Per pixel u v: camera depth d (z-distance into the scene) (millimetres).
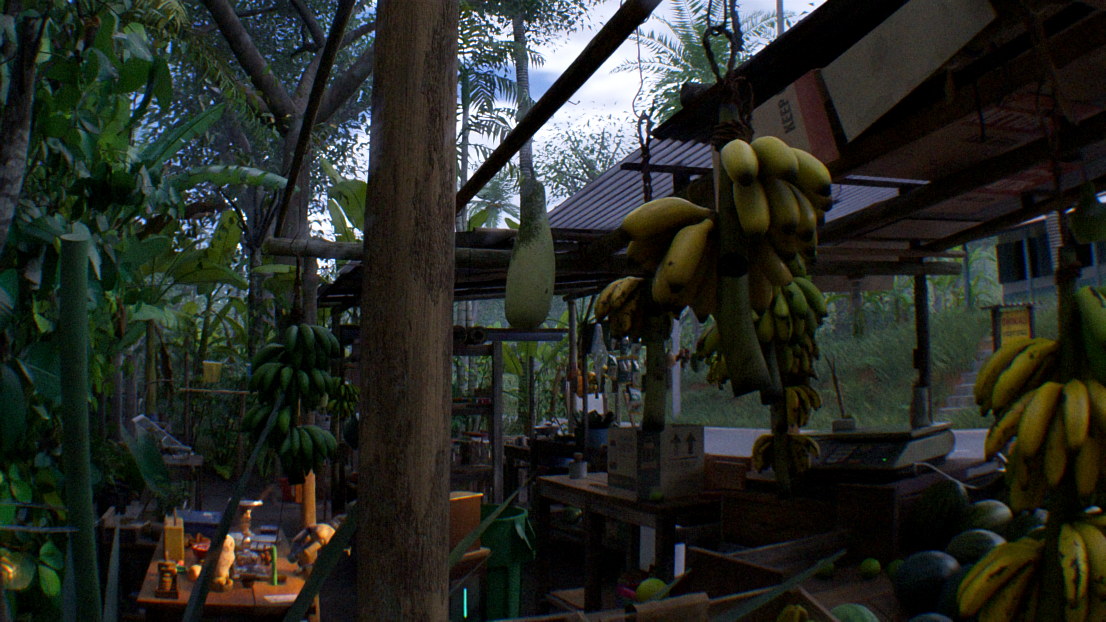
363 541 725
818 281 4151
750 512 2340
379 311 764
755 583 1477
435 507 725
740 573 1532
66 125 2723
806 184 832
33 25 1317
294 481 1971
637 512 2659
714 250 924
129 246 5224
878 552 1744
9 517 2447
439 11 836
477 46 13301
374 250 783
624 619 1243
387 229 780
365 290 783
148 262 11271
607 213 3219
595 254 3180
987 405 1150
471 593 2189
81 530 1147
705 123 2334
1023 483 975
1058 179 1113
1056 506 979
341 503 7074
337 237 11972
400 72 815
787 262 1096
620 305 1347
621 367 2912
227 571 2218
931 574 1366
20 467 2803
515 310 2009
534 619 1228
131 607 3405
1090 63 1794
